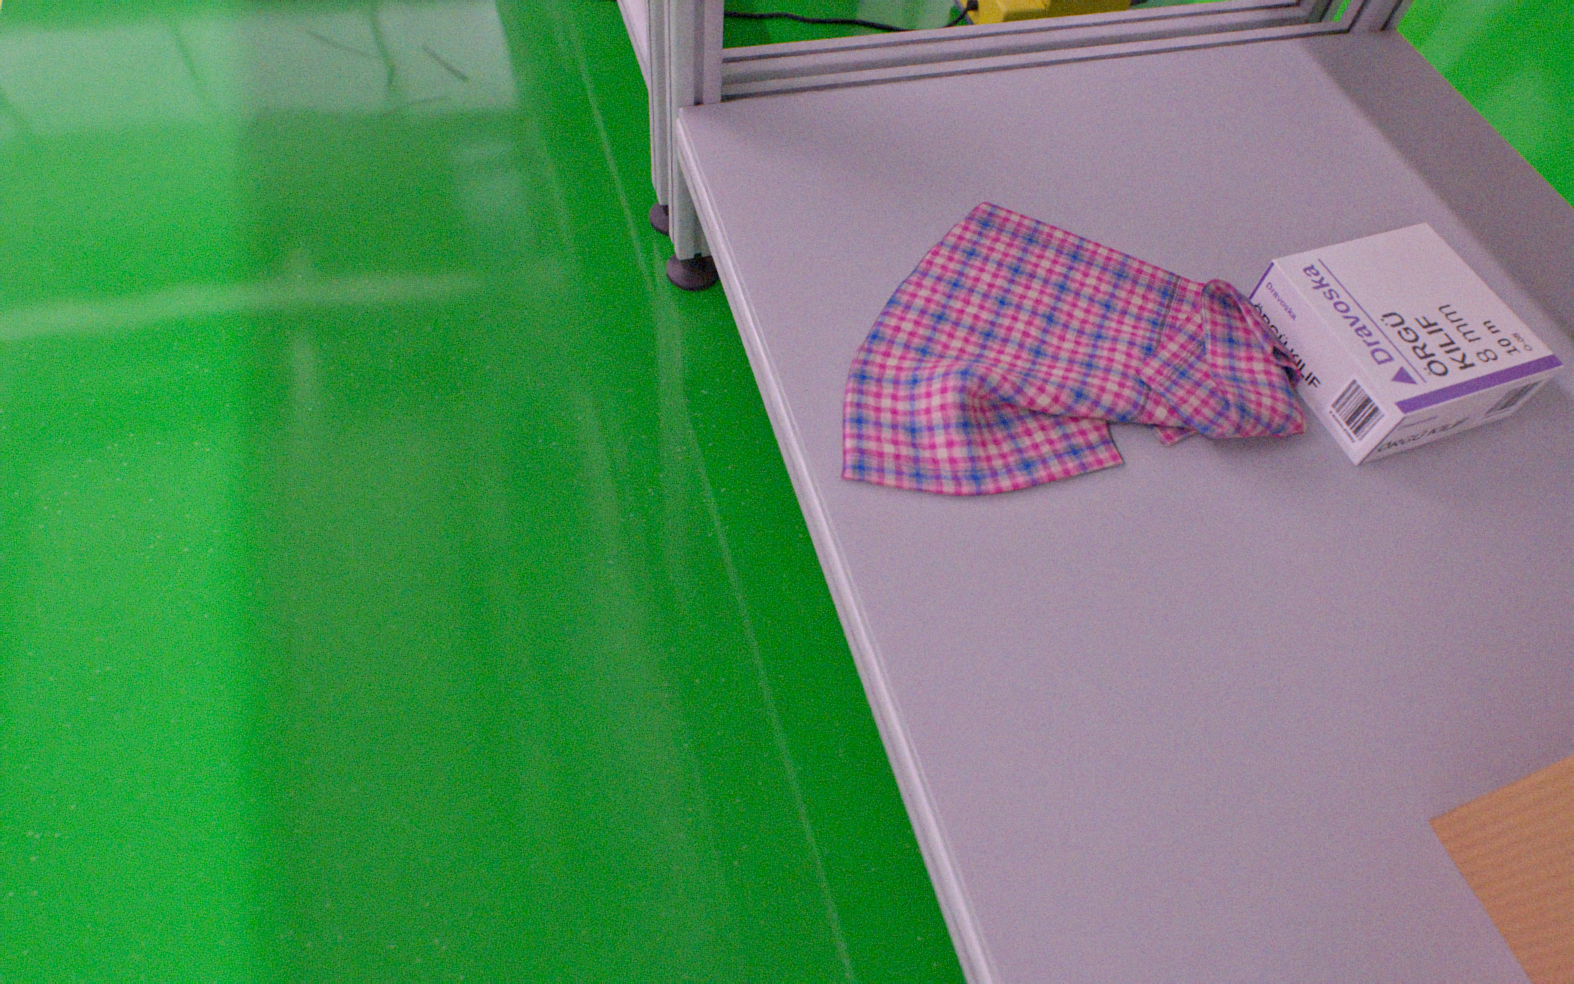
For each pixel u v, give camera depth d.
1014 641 0.622
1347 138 0.943
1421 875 0.567
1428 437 0.735
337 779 0.748
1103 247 0.820
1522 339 0.729
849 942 0.722
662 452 0.937
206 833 0.719
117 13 1.203
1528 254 0.877
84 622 0.794
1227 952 0.534
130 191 1.049
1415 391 0.690
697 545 0.887
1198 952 0.532
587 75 1.228
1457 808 0.562
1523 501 0.724
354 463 0.898
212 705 0.769
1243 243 0.847
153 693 0.769
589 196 1.113
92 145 1.080
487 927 0.704
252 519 0.857
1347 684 0.628
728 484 0.925
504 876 0.723
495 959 0.693
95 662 0.778
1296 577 0.668
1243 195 0.882
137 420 0.899
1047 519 0.674
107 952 0.673
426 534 0.866
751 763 0.786
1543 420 0.770
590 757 0.776
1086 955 0.526
